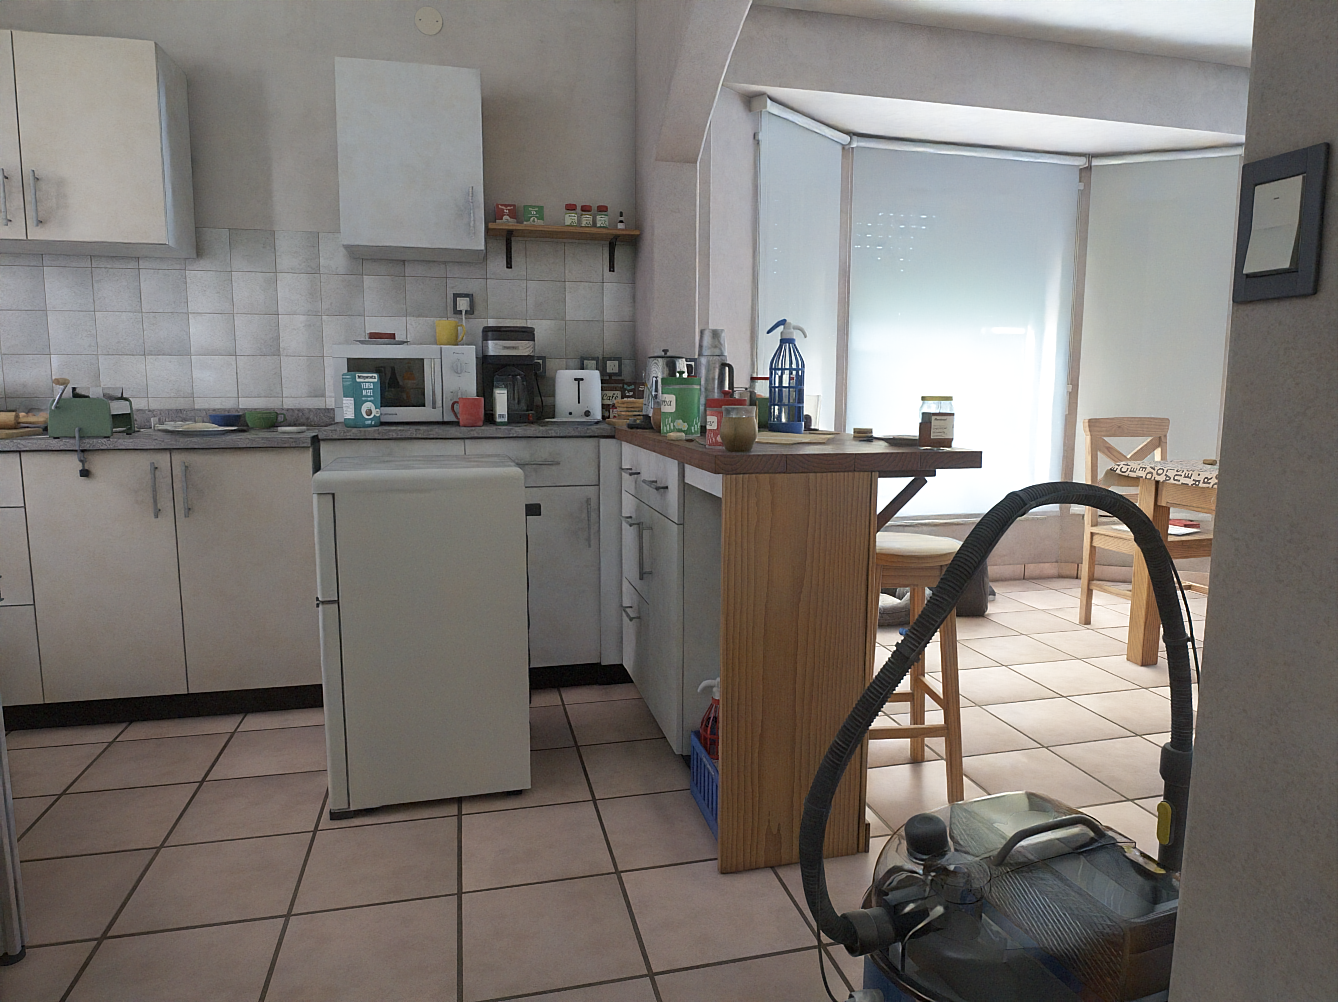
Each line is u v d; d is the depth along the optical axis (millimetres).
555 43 3193
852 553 1824
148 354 2991
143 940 1605
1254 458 753
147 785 2232
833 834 1901
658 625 2366
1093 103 3776
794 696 1833
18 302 2872
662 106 2862
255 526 2602
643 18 3108
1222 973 796
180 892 1761
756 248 3676
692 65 2708
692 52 2659
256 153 2995
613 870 1859
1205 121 3931
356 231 2814
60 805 2117
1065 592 4383
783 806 1861
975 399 4423
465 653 2097
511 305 3273
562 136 3242
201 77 2923
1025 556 4668
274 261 3052
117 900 1729
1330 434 685
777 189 3686
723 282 3522
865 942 1132
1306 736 711
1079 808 2139
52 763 2351
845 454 1791
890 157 4142
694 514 2135
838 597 1829
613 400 3099
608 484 2848
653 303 3109
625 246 3351
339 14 3003
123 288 2945
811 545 1798
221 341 3043
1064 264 4452
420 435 2679
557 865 1877
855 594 1838
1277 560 733
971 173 4257
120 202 2627
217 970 1526
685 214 3094
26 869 1834
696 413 2323
